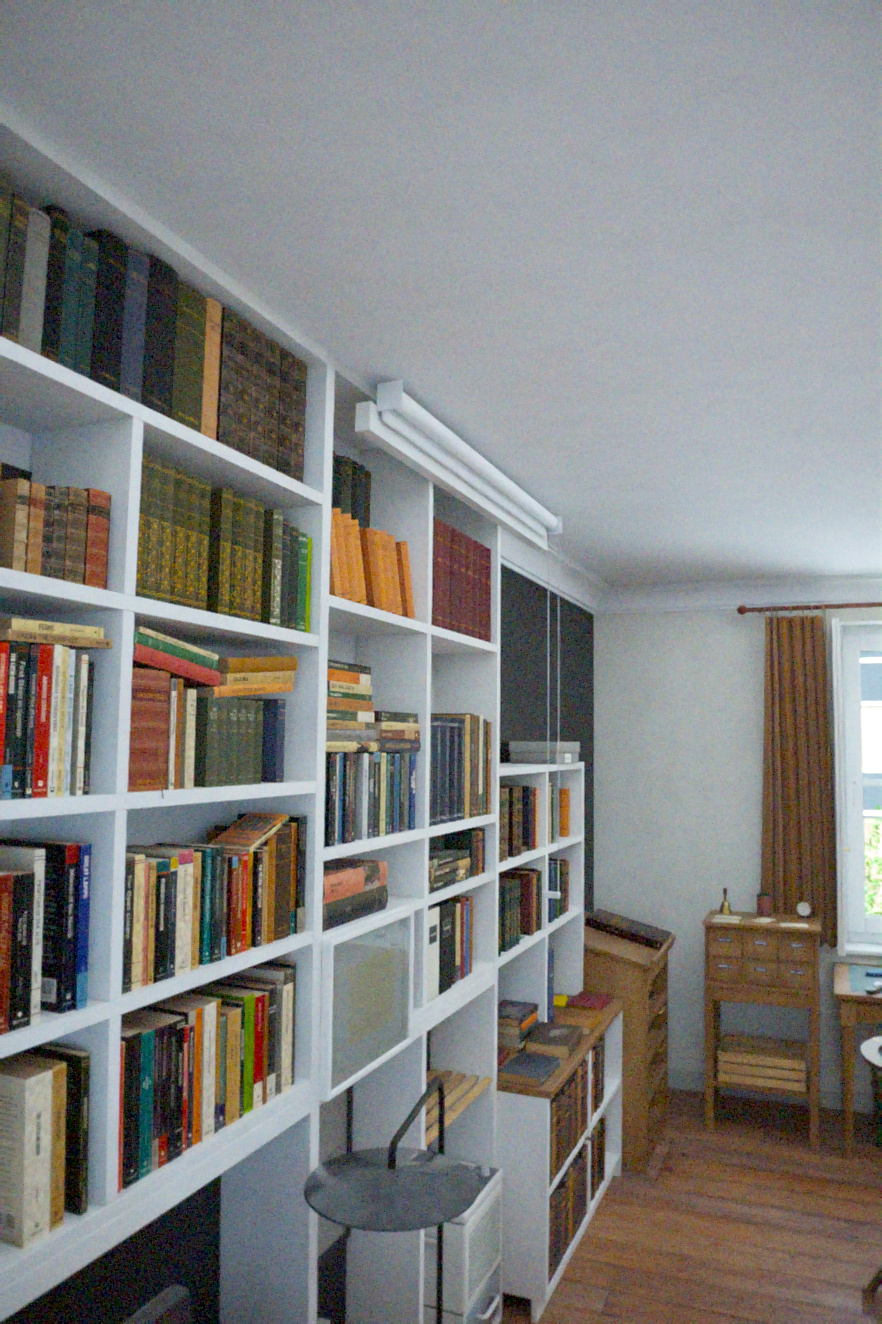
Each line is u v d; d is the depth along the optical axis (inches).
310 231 61.18
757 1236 131.49
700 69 45.33
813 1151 159.89
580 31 42.98
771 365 82.08
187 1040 61.70
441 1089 84.68
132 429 57.42
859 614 186.08
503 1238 113.72
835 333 75.20
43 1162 49.78
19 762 49.46
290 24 42.71
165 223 60.14
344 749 82.71
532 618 164.69
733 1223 135.36
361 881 85.11
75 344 54.03
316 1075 75.59
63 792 52.15
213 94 47.63
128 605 56.73
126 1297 66.24
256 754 70.15
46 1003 52.04
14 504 49.91
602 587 196.36
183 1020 61.12
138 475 57.83
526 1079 115.23
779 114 48.53
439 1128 84.85
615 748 203.32
